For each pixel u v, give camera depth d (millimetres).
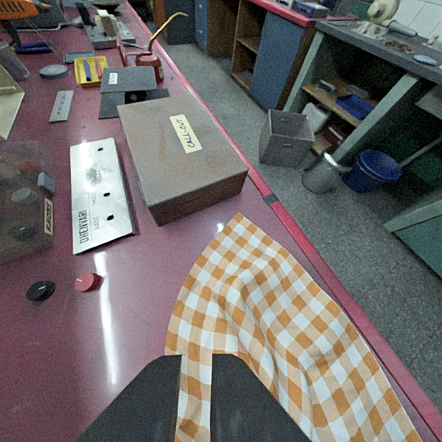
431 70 821
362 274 1070
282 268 249
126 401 62
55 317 207
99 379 183
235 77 2268
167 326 212
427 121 1298
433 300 1023
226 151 290
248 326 188
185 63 2535
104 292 225
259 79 1858
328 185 1292
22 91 443
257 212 313
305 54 1436
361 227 1257
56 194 297
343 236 1203
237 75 2295
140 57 481
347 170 1143
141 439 50
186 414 146
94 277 223
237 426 55
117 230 256
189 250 265
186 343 196
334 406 183
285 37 1431
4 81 416
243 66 2328
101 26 617
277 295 235
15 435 159
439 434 183
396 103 1014
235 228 290
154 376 73
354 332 224
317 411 182
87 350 194
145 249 260
